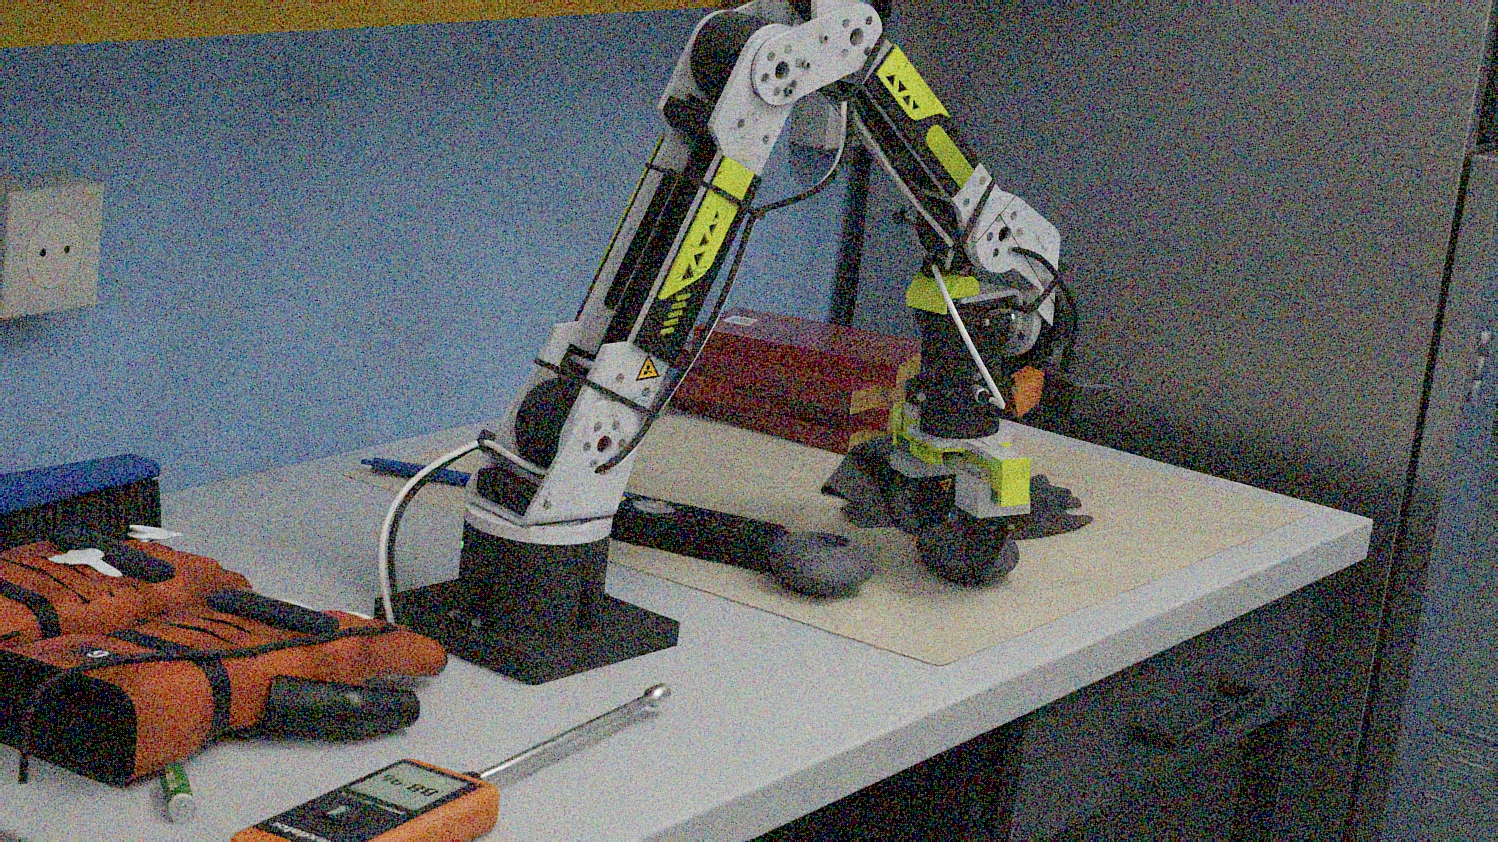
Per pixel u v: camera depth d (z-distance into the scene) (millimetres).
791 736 1865
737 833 1772
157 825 1619
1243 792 2579
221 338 2209
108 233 2088
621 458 1949
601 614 1984
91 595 1809
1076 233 2743
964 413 2159
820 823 2992
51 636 1779
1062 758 2162
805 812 1834
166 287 2148
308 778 1707
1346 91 2583
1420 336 2579
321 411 2322
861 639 2057
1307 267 2626
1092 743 2199
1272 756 2559
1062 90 2729
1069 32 2717
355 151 2282
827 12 1972
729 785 1774
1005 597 2188
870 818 2168
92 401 2114
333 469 2302
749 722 1880
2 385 2040
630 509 2206
